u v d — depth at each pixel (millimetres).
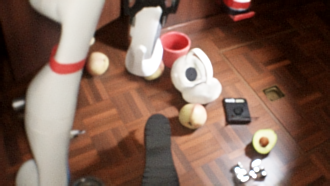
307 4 1869
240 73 1441
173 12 920
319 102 1424
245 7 1410
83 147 1098
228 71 1435
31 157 1028
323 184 1185
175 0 889
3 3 809
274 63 1517
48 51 1073
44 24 994
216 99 1333
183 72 1286
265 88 1414
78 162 1060
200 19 1505
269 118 1323
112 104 1227
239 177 1125
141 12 921
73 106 580
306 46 1634
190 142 1194
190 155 1163
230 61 1473
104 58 1278
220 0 1478
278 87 1432
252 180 1147
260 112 1333
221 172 1145
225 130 1252
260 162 1196
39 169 603
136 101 1256
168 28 1433
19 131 1073
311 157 1247
